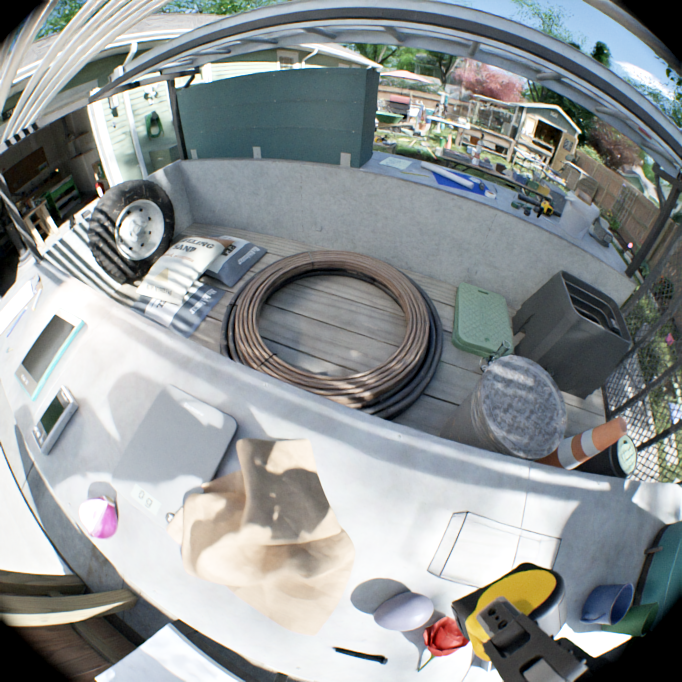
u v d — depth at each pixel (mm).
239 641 181
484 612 77
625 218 3786
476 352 1109
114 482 295
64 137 2857
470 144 6154
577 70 196
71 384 409
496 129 8665
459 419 730
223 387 442
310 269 1294
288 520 268
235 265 1382
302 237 1587
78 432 348
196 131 1208
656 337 1873
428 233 1256
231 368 467
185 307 1155
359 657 170
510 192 1191
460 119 5569
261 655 169
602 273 902
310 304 1283
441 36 558
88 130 2664
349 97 881
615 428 435
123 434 366
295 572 225
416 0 329
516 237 1051
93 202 3707
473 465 364
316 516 293
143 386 429
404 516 321
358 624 214
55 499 841
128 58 1526
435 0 306
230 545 221
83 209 3553
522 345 1074
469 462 368
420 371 975
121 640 375
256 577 223
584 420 886
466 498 331
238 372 462
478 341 1076
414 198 1147
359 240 1456
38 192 3069
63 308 550
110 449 344
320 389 862
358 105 900
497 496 327
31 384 371
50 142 2895
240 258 1412
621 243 3568
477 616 81
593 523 252
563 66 211
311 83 868
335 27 649
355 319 1233
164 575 231
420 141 5868
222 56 857
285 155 1210
